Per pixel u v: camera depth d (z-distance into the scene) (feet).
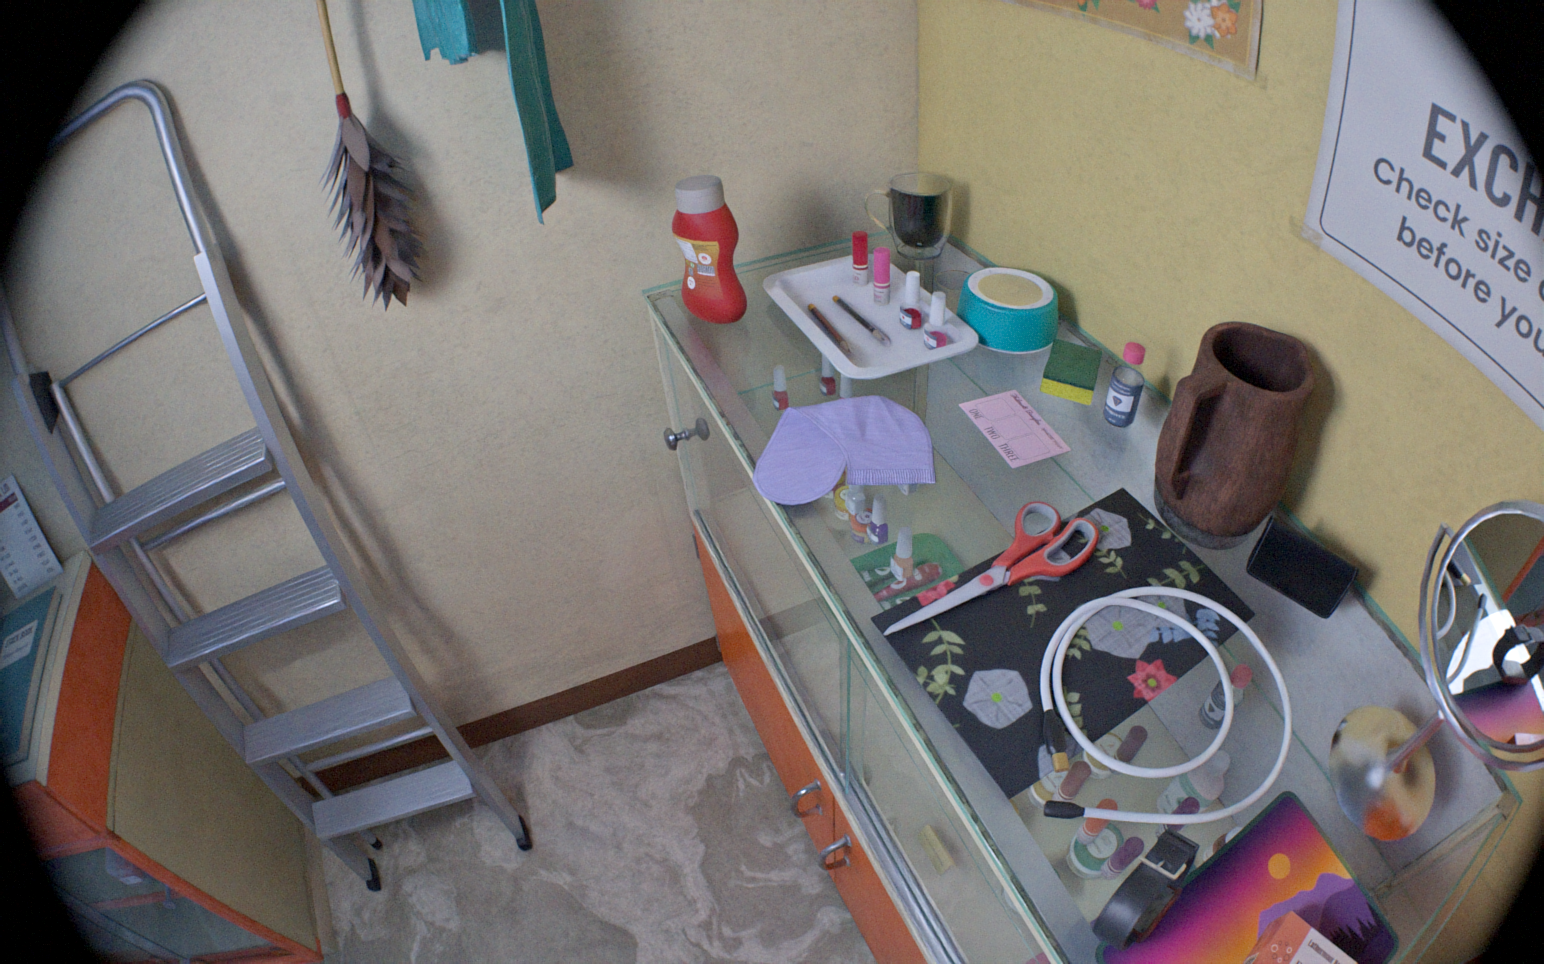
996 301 2.632
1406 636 1.650
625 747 5.040
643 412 3.815
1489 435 1.219
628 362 3.583
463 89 2.379
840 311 2.926
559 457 3.773
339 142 2.091
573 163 2.806
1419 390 1.424
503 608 4.284
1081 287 2.719
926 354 2.574
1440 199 1.121
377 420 3.162
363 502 3.400
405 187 2.366
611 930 4.085
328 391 2.944
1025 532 2.010
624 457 3.952
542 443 3.672
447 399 3.273
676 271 3.362
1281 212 1.681
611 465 3.950
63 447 2.125
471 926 4.057
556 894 4.255
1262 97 1.541
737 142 3.038
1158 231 2.207
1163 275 2.272
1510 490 1.182
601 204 2.987
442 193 2.635
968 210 3.230
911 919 2.518
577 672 4.945
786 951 3.969
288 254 2.455
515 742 5.079
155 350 2.340
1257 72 1.509
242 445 2.555
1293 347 1.713
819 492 2.218
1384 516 1.664
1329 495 1.869
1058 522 2.028
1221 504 1.801
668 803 4.727
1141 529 2.035
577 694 5.102
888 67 3.028
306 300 2.626
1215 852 1.341
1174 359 2.378
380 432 3.209
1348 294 1.563
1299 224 1.636
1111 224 2.413
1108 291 2.579
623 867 4.401
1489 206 0.978
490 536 3.904
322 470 3.174
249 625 2.875
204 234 2.049
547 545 4.119
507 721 4.991
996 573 1.929
